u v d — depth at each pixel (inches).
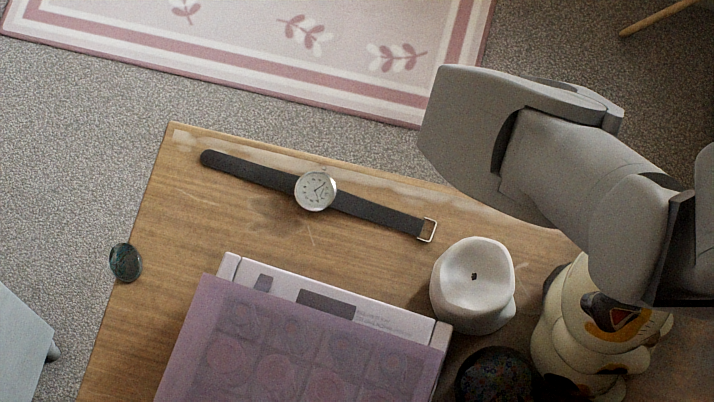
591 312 35.85
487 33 86.31
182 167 45.01
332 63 86.02
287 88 85.53
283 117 85.04
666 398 41.42
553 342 38.72
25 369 72.74
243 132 84.79
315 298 39.15
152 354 42.72
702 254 22.47
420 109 84.57
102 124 85.47
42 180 84.26
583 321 36.53
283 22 87.27
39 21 88.20
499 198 30.46
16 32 87.99
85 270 81.96
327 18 87.22
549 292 40.01
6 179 84.41
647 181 24.72
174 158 45.14
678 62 85.16
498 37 86.38
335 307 39.03
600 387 39.97
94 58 87.22
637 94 84.48
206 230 44.16
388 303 42.97
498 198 30.47
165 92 86.07
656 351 41.97
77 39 87.56
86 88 86.45
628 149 27.62
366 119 84.72
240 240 43.98
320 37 86.74
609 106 30.31
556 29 86.40
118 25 87.79
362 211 43.99
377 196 44.31
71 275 81.89
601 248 25.27
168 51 86.90
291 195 44.46
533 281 43.00
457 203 44.09
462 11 86.95
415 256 43.50
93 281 81.68
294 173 44.74
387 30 86.70
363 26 86.89
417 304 42.91
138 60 86.77
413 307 42.88
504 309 41.89
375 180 44.52
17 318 69.51
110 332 43.05
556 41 86.09
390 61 85.88
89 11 88.28
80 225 83.04
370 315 40.35
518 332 42.42
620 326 35.98
